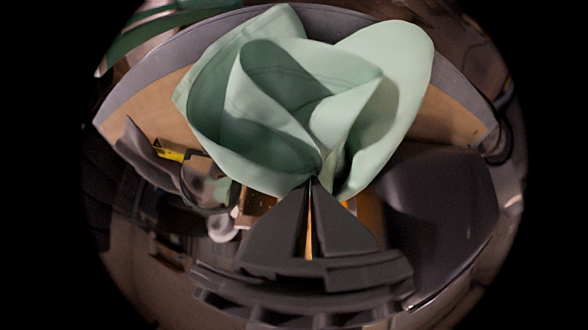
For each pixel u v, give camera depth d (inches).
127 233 34.64
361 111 2.63
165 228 25.18
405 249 2.20
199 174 4.68
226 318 32.57
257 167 2.45
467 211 2.13
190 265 47.50
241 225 5.89
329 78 2.12
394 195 3.00
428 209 2.47
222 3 7.26
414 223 2.40
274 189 2.91
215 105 2.56
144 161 5.54
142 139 3.77
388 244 2.67
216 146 2.05
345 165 4.63
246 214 6.22
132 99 2.02
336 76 2.03
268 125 2.60
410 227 2.40
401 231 2.49
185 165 4.45
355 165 3.47
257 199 6.75
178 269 42.18
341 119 2.01
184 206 26.31
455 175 2.88
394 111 1.99
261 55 1.97
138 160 5.05
